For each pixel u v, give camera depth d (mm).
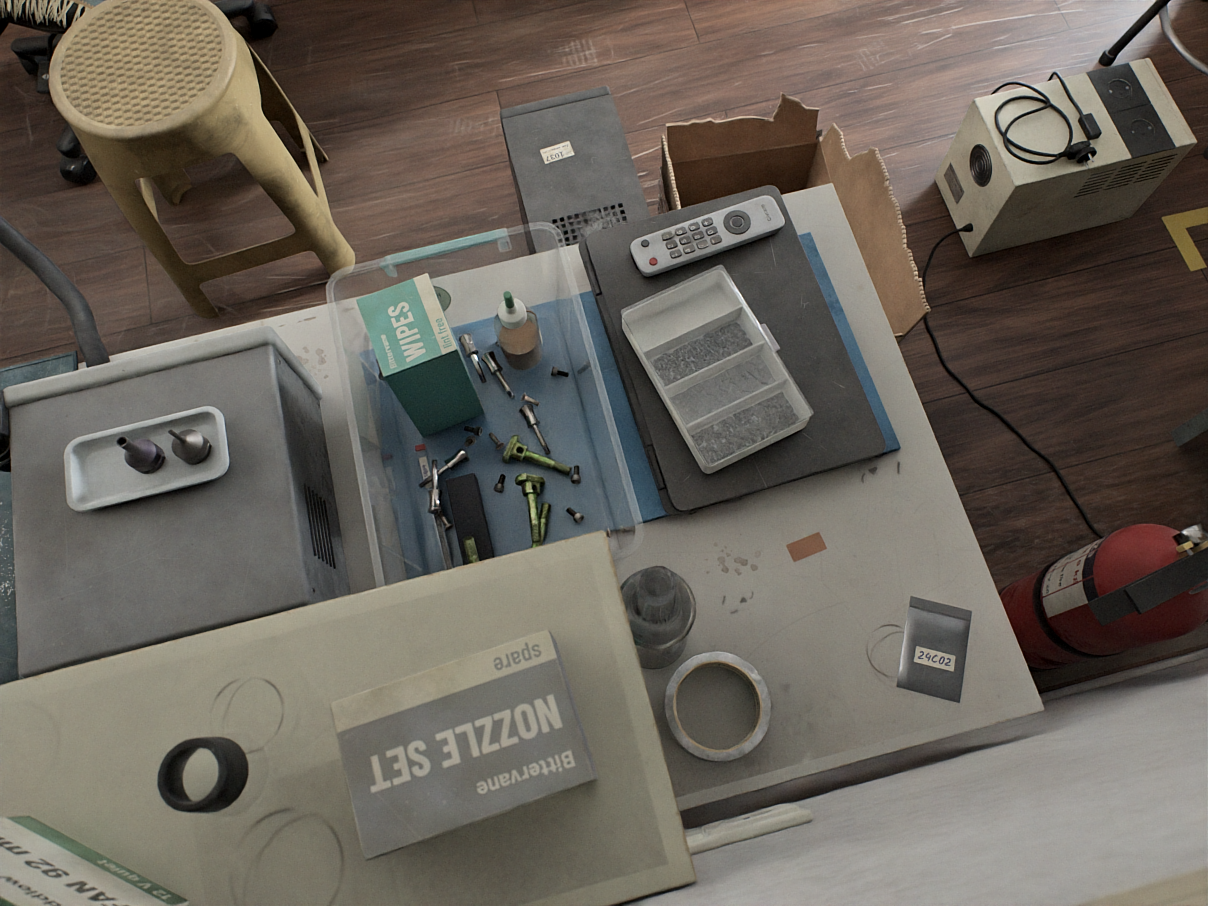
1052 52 2029
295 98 2051
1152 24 2046
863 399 933
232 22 2129
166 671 526
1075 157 1626
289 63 2084
